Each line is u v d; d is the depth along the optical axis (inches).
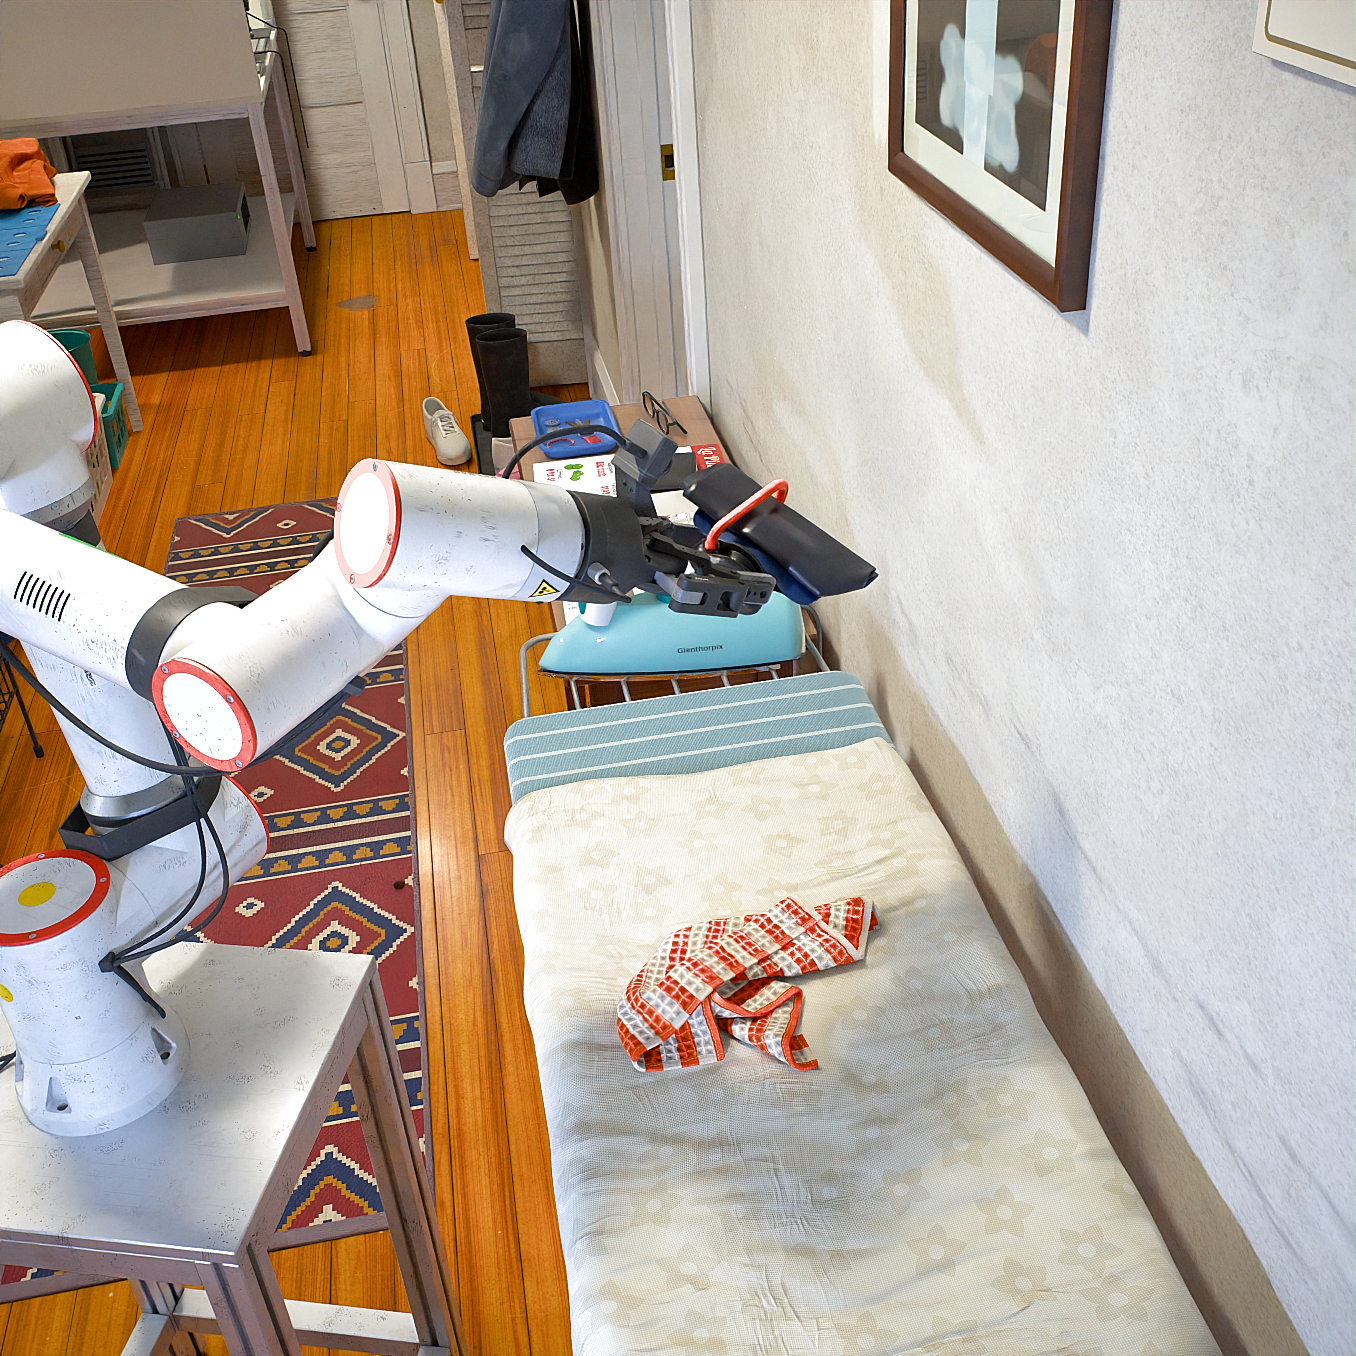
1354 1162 31.59
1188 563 34.97
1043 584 44.32
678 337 133.47
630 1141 40.52
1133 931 41.52
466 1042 91.43
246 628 35.38
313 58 236.24
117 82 173.30
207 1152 49.30
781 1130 40.58
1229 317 31.47
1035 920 49.59
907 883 48.69
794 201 67.62
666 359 133.87
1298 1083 33.48
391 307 210.25
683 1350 35.26
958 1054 42.47
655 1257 37.44
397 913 101.51
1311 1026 32.52
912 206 51.13
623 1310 36.09
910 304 52.98
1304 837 31.62
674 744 56.30
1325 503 28.95
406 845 107.68
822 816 51.95
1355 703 28.96
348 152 244.72
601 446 89.68
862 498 63.59
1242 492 32.02
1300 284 28.68
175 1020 52.73
